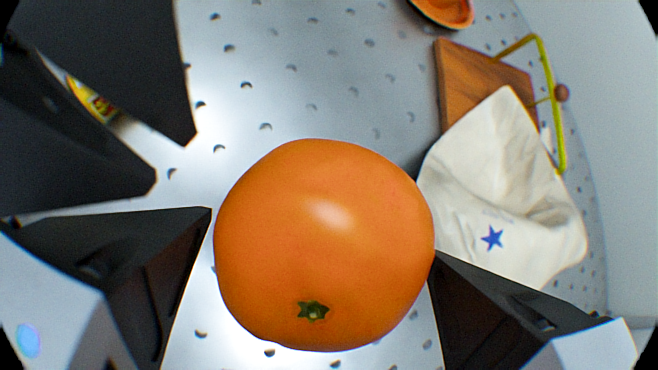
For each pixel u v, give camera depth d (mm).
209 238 277
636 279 361
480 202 267
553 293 392
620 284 416
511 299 65
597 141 418
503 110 328
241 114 298
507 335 54
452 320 78
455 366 67
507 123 327
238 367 266
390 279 72
